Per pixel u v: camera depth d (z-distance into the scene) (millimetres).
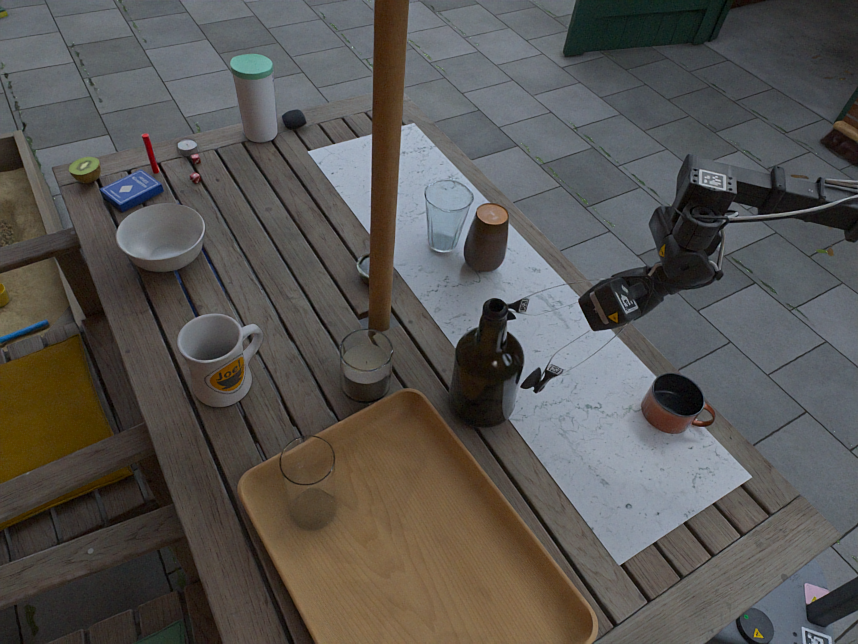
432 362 1056
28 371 1301
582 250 2357
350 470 912
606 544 877
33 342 1388
